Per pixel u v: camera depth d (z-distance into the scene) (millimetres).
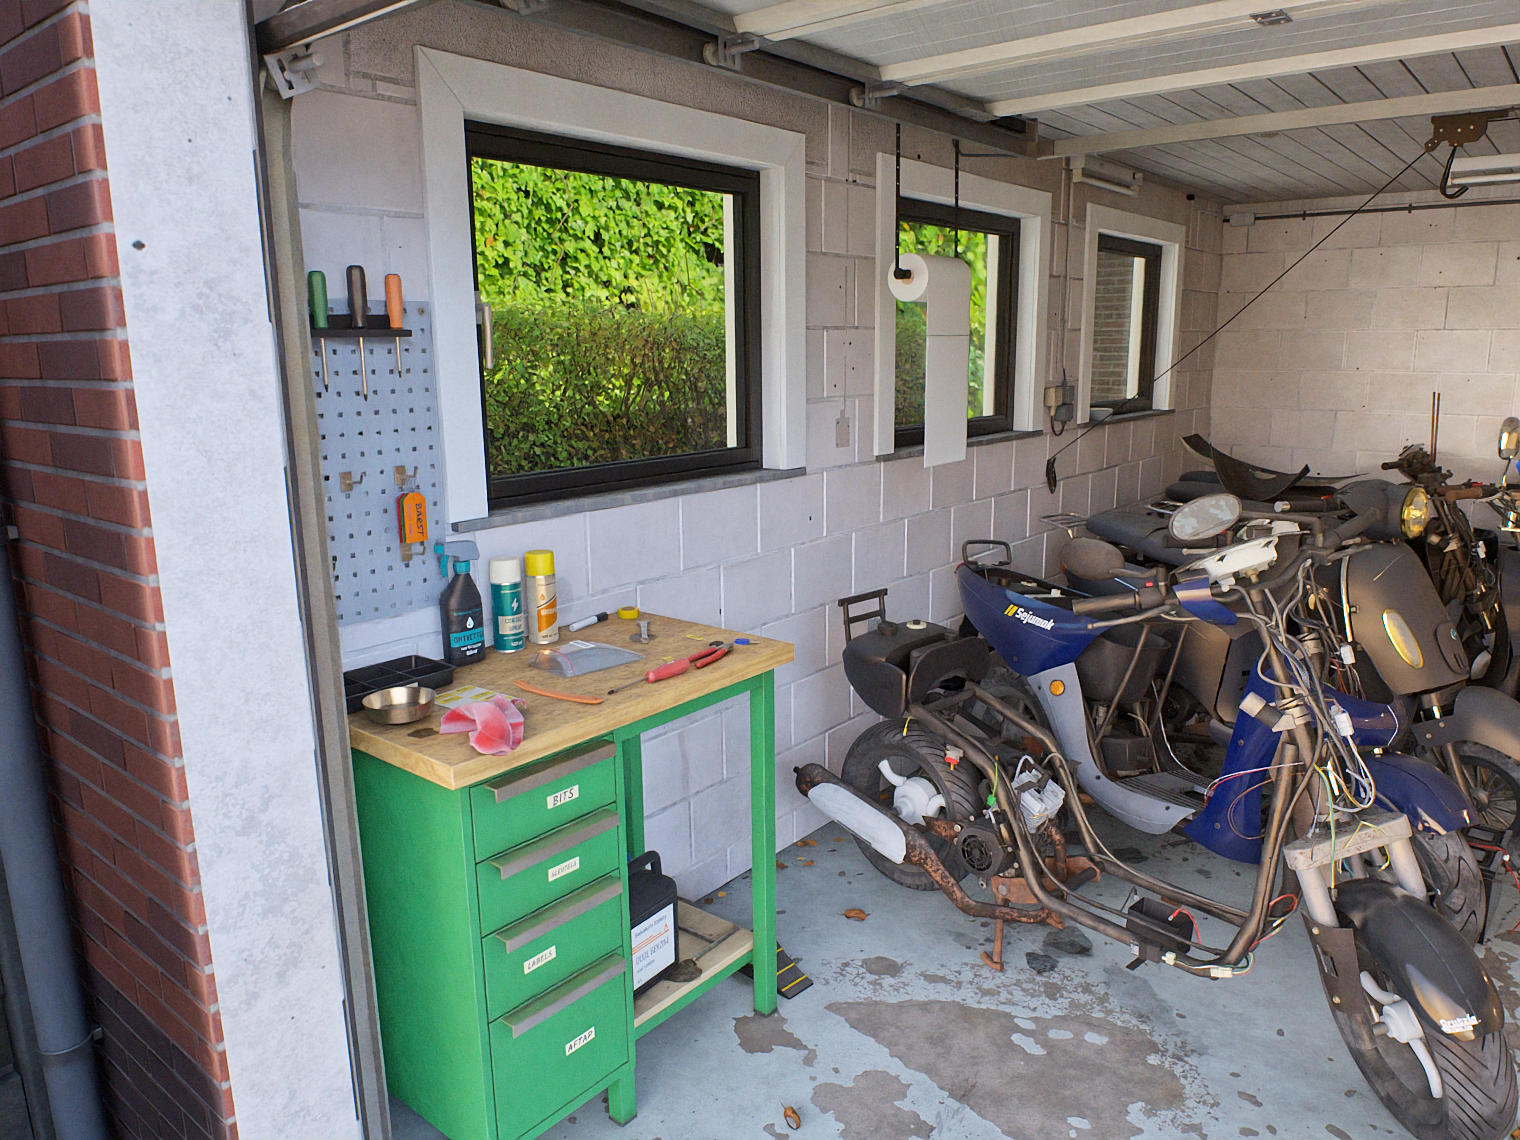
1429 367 5343
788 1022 2459
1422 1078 2077
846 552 3365
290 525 1508
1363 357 5524
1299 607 2775
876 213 3251
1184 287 5487
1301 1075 2246
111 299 1284
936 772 2805
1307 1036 2373
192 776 1435
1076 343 4523
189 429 1375
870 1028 2433
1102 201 4552
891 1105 2183
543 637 2330
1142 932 2444
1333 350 5608
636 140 2469
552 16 1891
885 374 3374
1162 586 2182
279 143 1548
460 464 2189
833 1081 2257
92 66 1234
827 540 3276
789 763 3269
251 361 1427
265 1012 1560
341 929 1643
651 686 2033
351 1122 1699
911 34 2235
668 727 2819
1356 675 2873
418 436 2102
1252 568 2189
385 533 2072
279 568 1494
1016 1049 2351
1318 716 2109
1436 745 3038
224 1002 1508
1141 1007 2492
